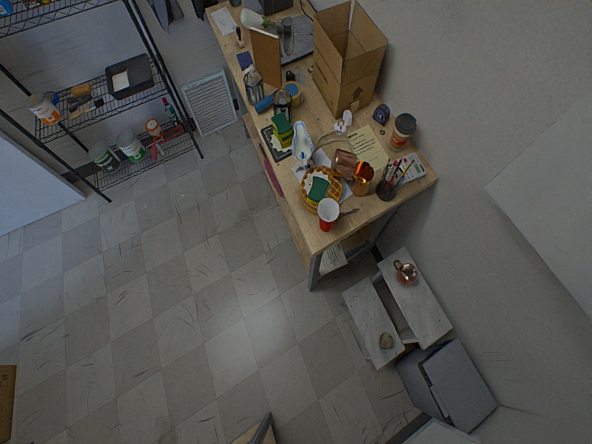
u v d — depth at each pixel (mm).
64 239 1889
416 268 1248
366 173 947
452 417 1037
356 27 1047
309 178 938
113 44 1568
